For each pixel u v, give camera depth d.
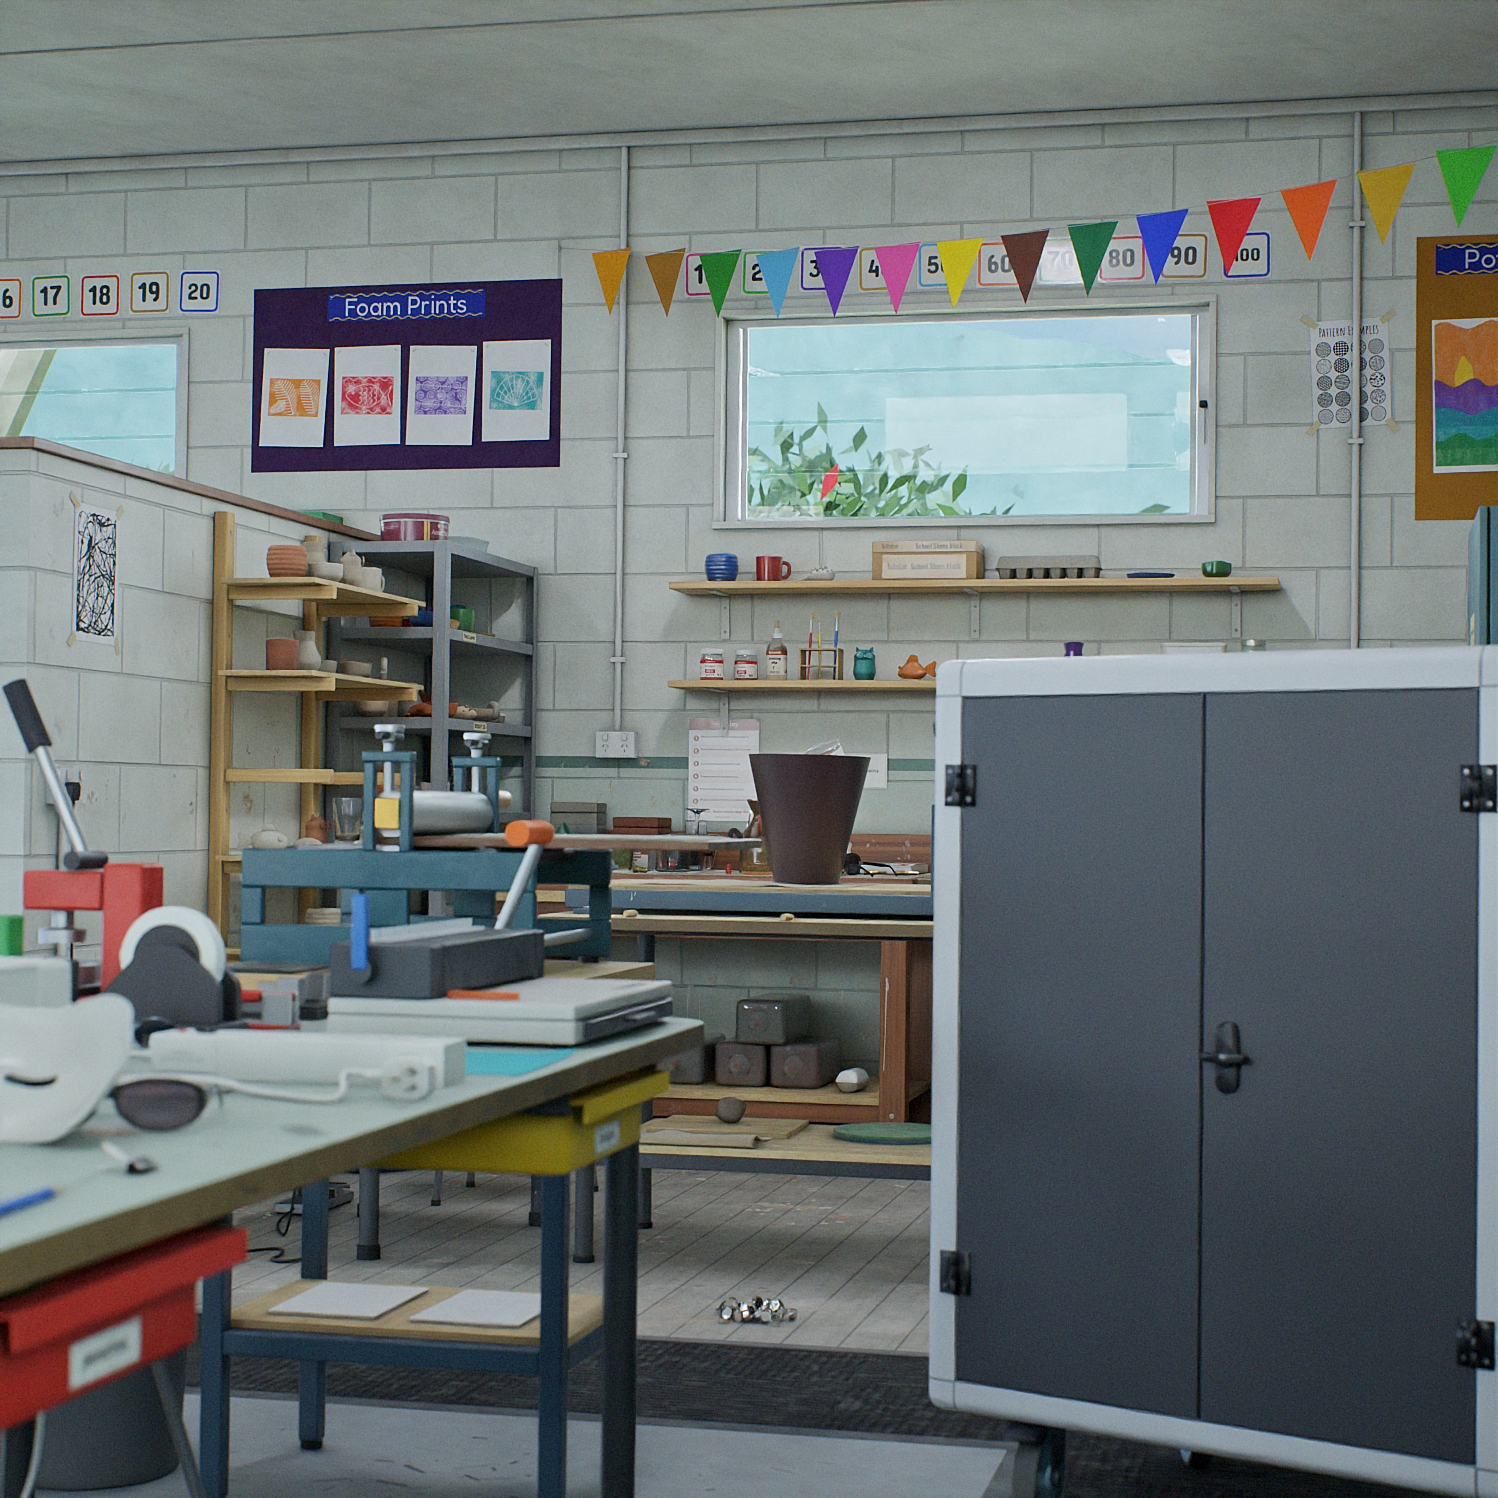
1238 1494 3.559
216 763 6.323
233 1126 1.958
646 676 7.693
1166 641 7.352
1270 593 7.290
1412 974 2.999
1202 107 7.338
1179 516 7.333
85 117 7.632
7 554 5.474
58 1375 1.543
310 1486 3.533
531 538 7.785
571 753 7.739
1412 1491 3.586
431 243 7.881
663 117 7.554
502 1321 3.419
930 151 7.542
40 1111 1.876
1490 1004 2.942
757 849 7.054
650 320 7.719
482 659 7.810
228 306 8.026
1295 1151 3.079
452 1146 2.559
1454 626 7.175
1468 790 2.962
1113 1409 3.212
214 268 8.040
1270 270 7.312
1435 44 6.747
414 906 7.713
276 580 6.223
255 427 7.993
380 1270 5.182
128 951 2.654
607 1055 2.565
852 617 7.558
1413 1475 2.981
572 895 5.385
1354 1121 3.037
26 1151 1.805
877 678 7.536
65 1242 1.488
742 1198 6.194
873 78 7.124
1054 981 3.279
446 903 7.605
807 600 7.589
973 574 7.293
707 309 7.680
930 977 7.386
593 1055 2.547
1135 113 7.381
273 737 6.702
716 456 7.654
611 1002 2.722
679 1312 4.790
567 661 7.749
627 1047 2.638
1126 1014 3.218
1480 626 5.905
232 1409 3.975
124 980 2.636
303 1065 2.265
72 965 2.687
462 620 7.358
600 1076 2.541
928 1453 3.756
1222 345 7.338
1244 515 7.312
